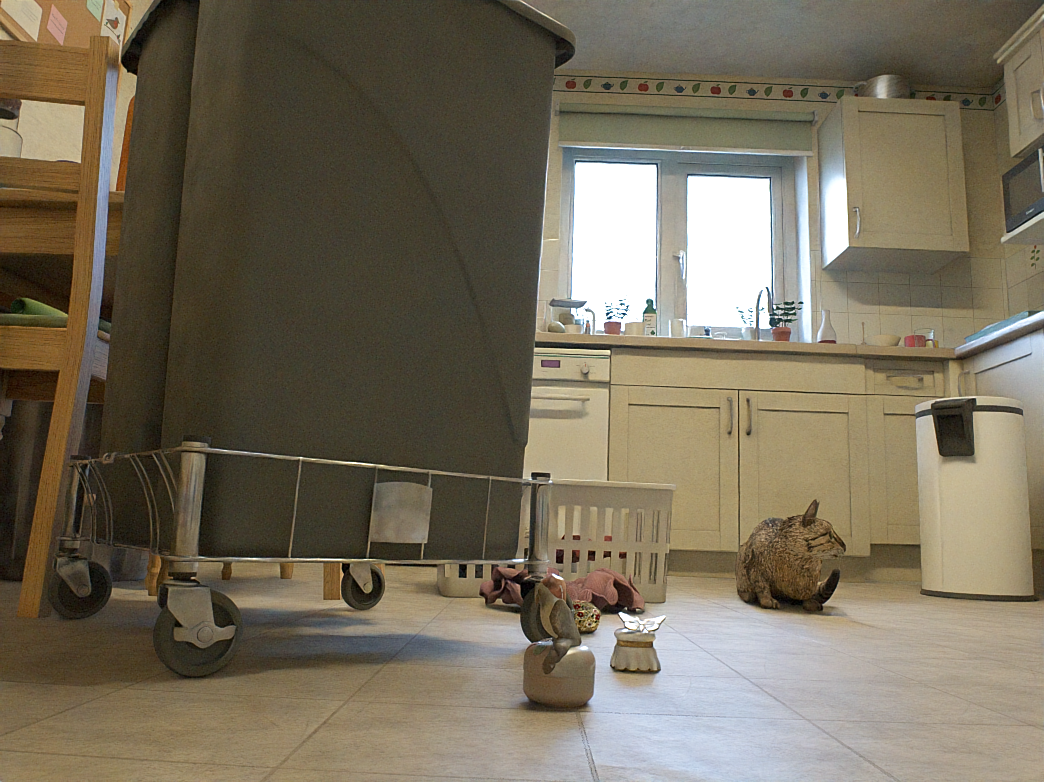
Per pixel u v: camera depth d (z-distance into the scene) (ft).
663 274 12.991
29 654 2.713
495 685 2.585
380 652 3.148
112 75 4.043
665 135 12.710
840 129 11.742
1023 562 7.480
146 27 3.895
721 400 10.108
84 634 3.221
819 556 5.541
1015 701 2.593
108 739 1.752
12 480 5.420
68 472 3.713
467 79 3.406
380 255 3.066
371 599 4.684
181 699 2.177
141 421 3.345
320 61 2.974
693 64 12.701
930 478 7.948
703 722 2.177
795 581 5.658
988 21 11.245
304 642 3.314
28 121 6.748
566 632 2.359
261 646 3.155
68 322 3.923
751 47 12.178
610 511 7.189
